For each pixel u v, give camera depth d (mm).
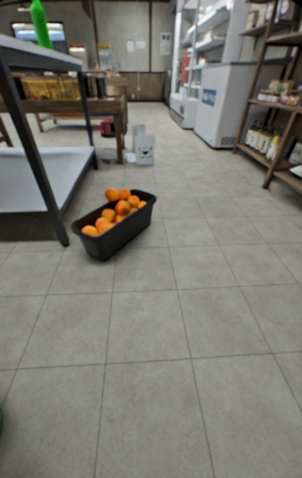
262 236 1204
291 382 627
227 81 2132
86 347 706
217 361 672
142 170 2034
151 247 1122
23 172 1372
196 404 583
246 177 1916
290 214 1401
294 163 1850
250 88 2081
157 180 1839
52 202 926
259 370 652
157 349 703
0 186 1196
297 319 790
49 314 804
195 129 3296
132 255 1072
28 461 496
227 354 690
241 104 2277
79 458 501
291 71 1983
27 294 877
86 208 1448
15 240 1165
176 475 480
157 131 3515
